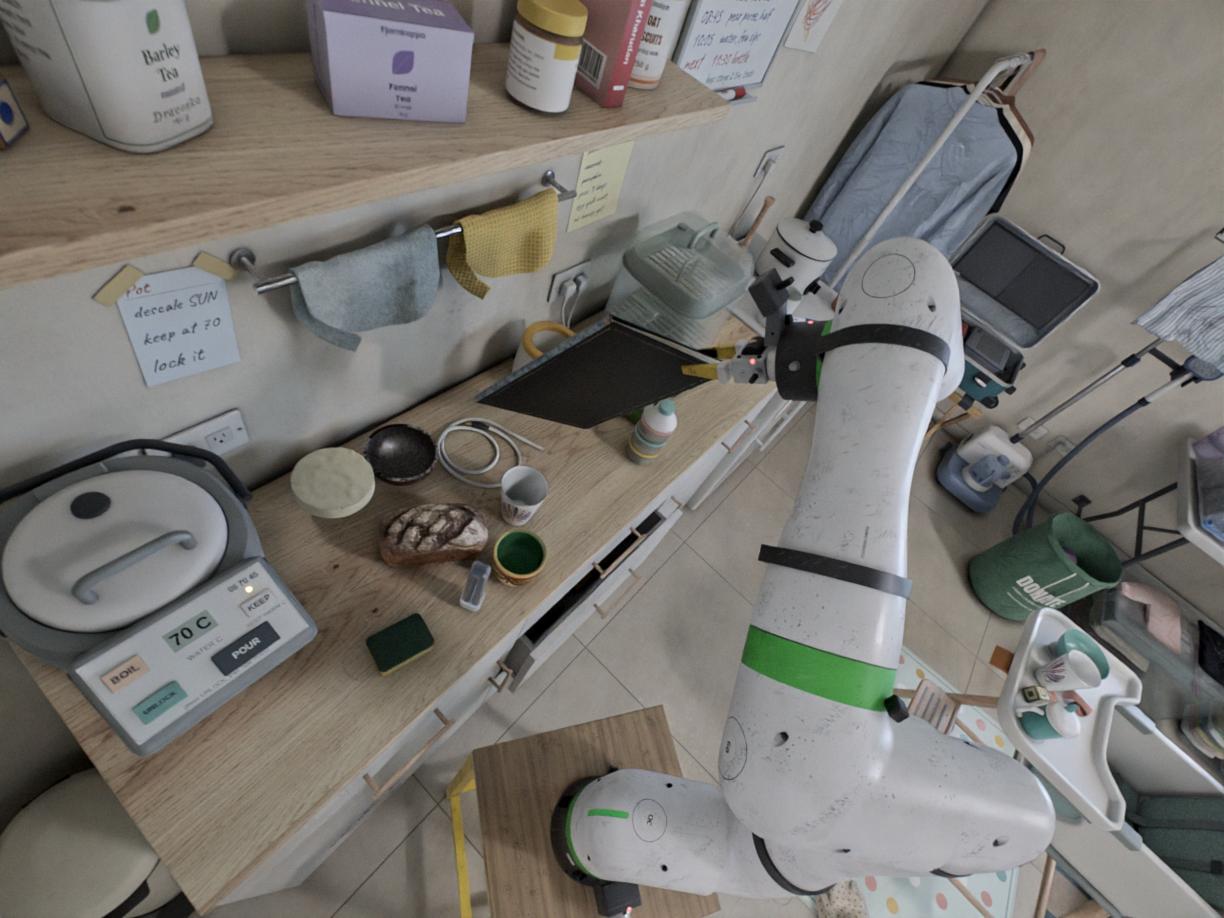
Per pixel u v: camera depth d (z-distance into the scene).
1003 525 2.843
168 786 0.675
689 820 0.739
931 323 0.473
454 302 0.984
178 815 0.664
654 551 2.102
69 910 0.909
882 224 2.077
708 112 0.786
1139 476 2.702
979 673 2.253
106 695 0.490
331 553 0.890
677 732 1.748
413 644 0.823
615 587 1.439
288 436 0.902
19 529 0.529
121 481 0.576
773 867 0.672
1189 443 2.318
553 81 0.584
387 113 0.510
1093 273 2.430
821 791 0.414
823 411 0.505
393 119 0.517
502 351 1.235
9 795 1.009
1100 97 2.156
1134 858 1.195
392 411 1.075
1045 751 1.210
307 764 0.729
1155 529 2.312
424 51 0.485
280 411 0.849
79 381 0.594
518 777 0.929
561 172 0.957
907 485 0.473
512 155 0.558
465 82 0.521
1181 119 2.057
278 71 0.503
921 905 1.680
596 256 1.256
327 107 0.495
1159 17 1.971
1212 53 1.939
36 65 0.354
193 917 1.206
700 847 0.727
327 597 0.851
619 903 0.817
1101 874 1.271
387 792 1.261
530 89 0.589
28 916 0.893
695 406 1.354
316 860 1.137
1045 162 2.347
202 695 0.525
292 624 0.580
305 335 0.783
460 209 0.838
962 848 0.447
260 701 0.752
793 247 1.647
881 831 0.421
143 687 0.505
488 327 1.124
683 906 0.898
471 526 0.883
